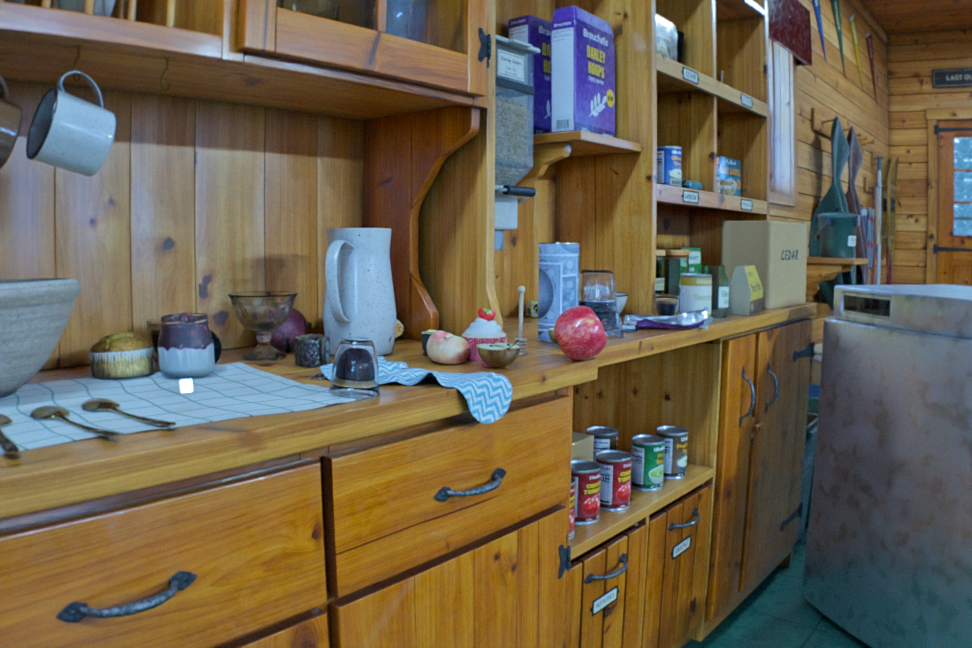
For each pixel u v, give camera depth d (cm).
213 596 70.9
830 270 339.3
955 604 156.8
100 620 61.5
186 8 96.6
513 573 109.2
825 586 201.5
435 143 134.5
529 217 189.6
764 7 236.0
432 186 141.4
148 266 114.4
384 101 126.3
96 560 61.3
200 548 69.7
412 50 111.6
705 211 256.5
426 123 135.6
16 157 96.7
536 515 115.4
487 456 102.8
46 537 57.7
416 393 91.7
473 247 136.0
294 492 78.3
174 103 115.5
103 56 86.8
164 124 114.5
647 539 158.2
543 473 113.3
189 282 120.3
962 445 157.2
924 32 507.7
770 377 204.3
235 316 127.6
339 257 118.3
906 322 176.4
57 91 76.9
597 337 114.1
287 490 77.6
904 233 534.4
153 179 113.9
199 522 69.6
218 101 121.7
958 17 462.3
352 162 145.3
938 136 511.2
